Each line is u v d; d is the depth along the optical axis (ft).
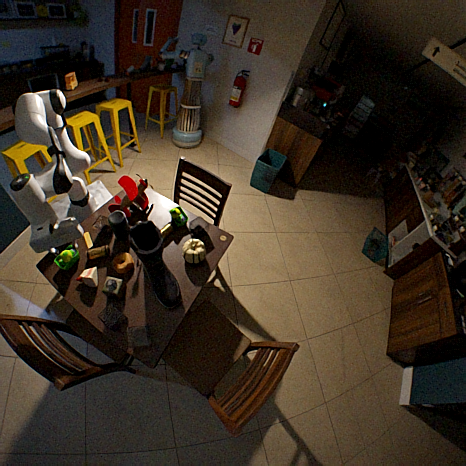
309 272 6.644
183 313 2.432
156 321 2.219
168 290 2.326
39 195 1.164
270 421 3.301
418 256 6.547
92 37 6.844
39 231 1.202
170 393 3.115
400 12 4.015
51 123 1.654
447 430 3.501
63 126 1.848
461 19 2.461
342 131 20.748
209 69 7.739
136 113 9.780
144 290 2.416
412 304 5.468
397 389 4.465
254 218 7.430
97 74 8.134
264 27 5.676
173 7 5.869
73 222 1.596
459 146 8.510
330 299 6.176
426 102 14.305
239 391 2.081
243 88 7.413
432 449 3.040
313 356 4.728
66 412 1.911
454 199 6.708
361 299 6.565
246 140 9.323
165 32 6.748
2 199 2.534
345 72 14.562
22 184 0.987
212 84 8.187
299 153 8.404
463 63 3.231
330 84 8.448
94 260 2.342
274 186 9.166
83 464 1.443
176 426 2.672
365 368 4.803
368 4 4.664
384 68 14.564
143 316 2.189
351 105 18.511
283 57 6.206
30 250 3.467
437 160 10.275
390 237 9.273
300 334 5.081
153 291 2.461
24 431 1.282
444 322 3.814
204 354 2.870
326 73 9.907
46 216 1.273
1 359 1.765
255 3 5.125
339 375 4.499
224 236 3.522
